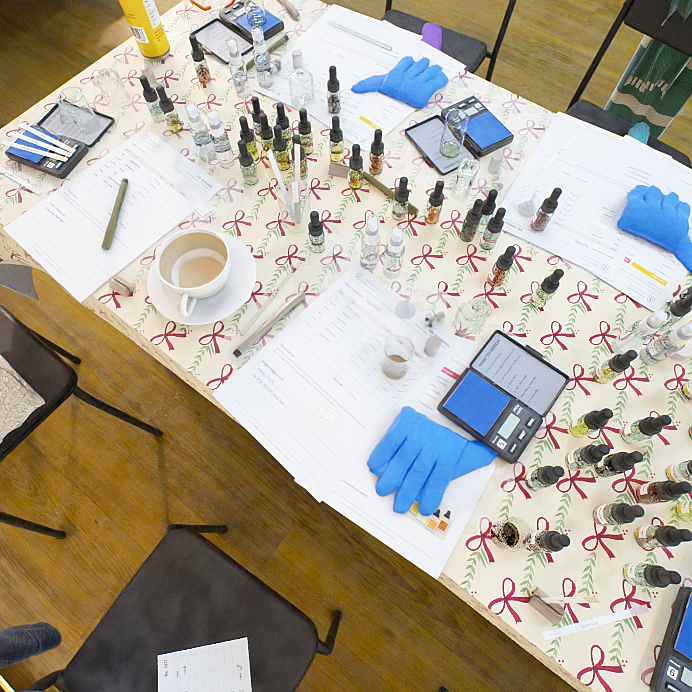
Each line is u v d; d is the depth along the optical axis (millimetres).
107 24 2134
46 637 835
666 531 532
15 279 1087
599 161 826
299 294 711
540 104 1920
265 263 749
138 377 1460
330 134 780
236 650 788
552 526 592
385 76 901
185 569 838
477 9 2164
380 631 1188
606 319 707
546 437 637
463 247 759
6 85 1980
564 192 799
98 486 1331
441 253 755
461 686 1141
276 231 774
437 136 849
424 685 1142
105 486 1331
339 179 816
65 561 1255
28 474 1345
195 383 788
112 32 2112
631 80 1301
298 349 687
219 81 915
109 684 771
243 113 881
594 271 737
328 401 655
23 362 997
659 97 1287
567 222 774
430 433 621
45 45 2079
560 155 832
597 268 739
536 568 573
